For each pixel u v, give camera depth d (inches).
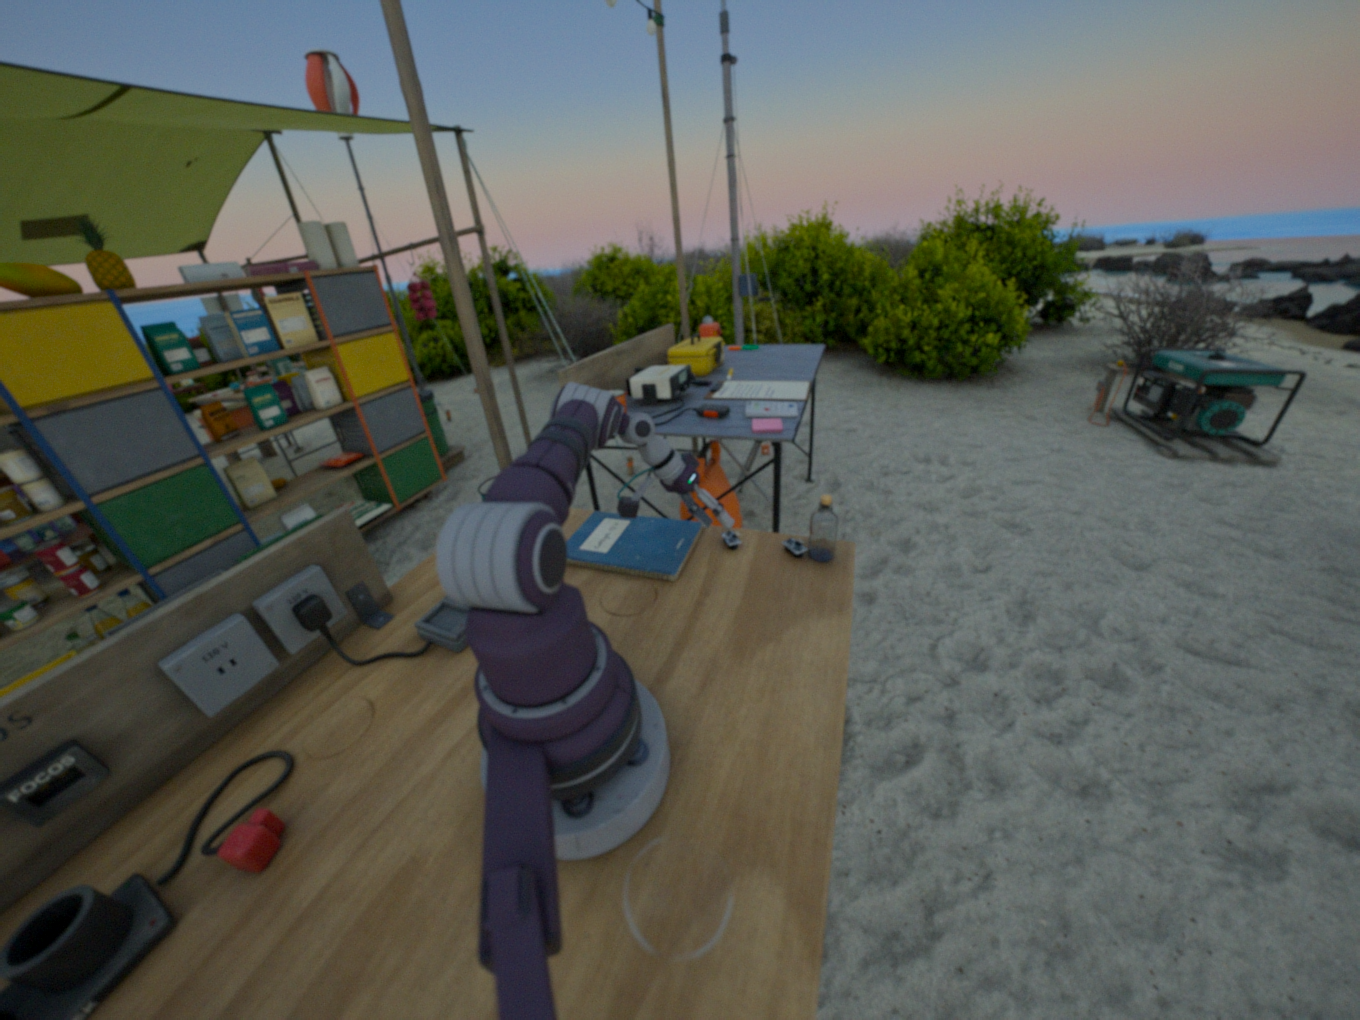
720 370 69.96
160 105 48.07
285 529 78.00
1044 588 58.22
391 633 23.29
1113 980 25.01
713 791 14.49
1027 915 28.78
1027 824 33.98
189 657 16.01
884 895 31.39
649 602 23.73
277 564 19.71
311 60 132.11
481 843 13.54
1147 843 31.15
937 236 232.39
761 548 26.92
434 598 25.77
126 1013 9.87
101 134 80.13
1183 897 27.89
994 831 33.98
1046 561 63.08
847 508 83.65
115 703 14.48
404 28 28.51
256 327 68.85
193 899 12.25
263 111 56.02
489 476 116.90
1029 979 25.82
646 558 26.60
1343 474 73.15
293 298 73.55
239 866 12.61
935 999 25.79
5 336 42.99
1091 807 34.16
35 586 51.10
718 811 13.87
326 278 76.41
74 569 50.85
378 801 14.98
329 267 77.81
